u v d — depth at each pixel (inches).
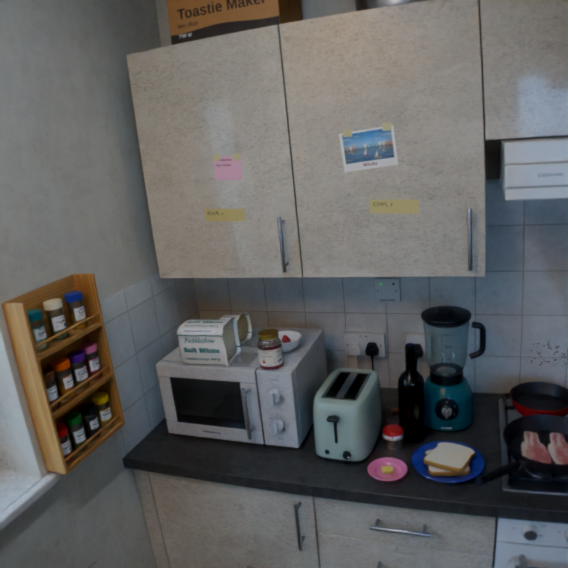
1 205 48.94
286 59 56.42
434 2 49.80
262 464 61.85
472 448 58.73
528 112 49.81
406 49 52.01
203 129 62.07
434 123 53.19
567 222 62.41
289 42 55.77
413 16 50.85
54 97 55.09
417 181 55.46
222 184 63.26
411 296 71.94
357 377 65.37
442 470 55.17
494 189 64.35
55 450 52.29
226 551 66.66
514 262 65.97
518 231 64.75
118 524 65.01
